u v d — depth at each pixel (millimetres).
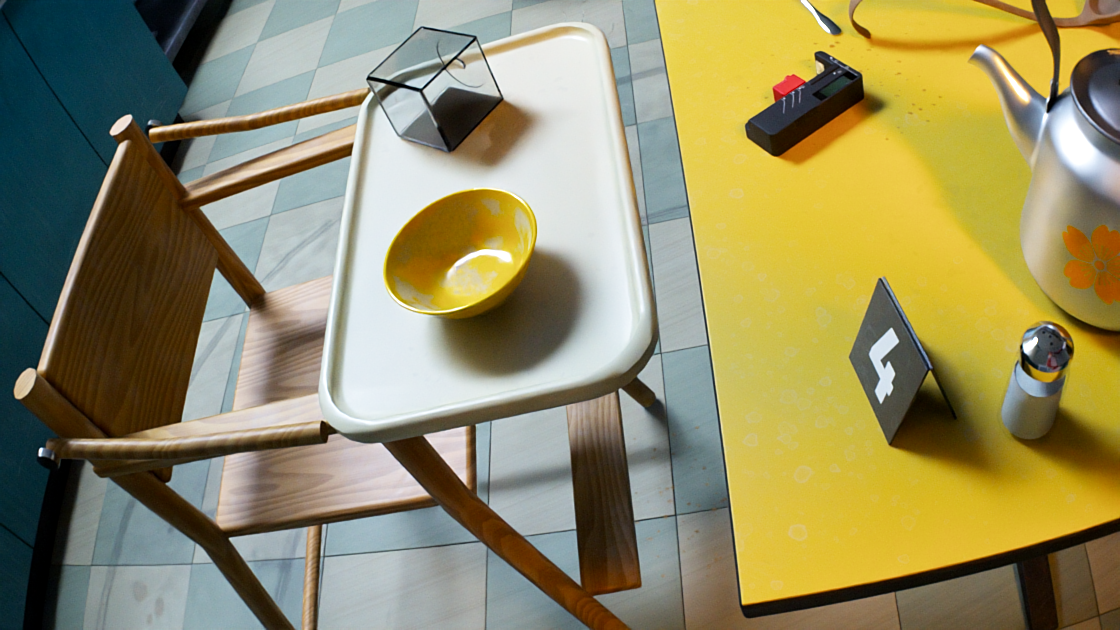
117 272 775
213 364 1818
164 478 781
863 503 491
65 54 1837
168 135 892
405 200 767
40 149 1730
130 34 2135
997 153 619
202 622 1421
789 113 671
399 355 658
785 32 774
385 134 839
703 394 1441
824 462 515
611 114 745
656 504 1343
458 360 639
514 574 1335
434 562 1385
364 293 710
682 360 1493
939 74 688
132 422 749
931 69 694
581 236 680
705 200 672
